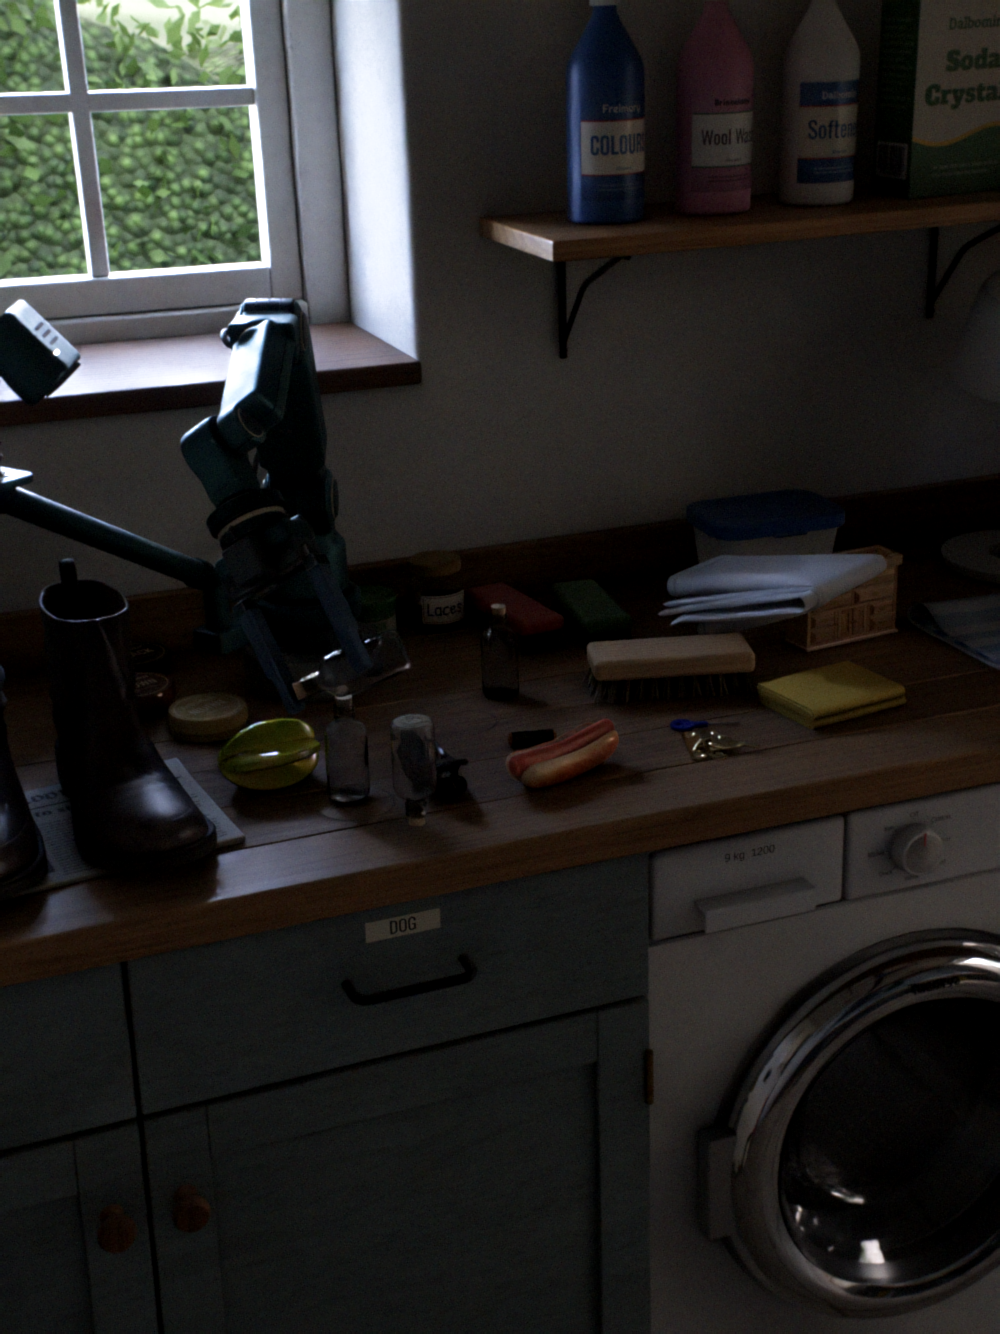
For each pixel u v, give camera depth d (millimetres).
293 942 1607
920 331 2340
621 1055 1781
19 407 1938
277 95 2227
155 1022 1583
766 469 2324
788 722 1856
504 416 2169
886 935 1895
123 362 2108
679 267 2188
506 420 2171
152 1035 1586
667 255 2178
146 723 1896
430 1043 1695
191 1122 1629
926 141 2085
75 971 1506
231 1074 1628
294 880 1562
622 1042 1777
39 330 1529
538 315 2143
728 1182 1885
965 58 2071
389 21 2007
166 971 1571
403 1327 1800
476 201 2071
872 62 2193
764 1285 1957
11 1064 1546
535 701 1925
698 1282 1955
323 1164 1703
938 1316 2104
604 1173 1821
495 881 1625
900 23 2065
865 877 1854
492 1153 1771
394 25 1993
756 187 2191
